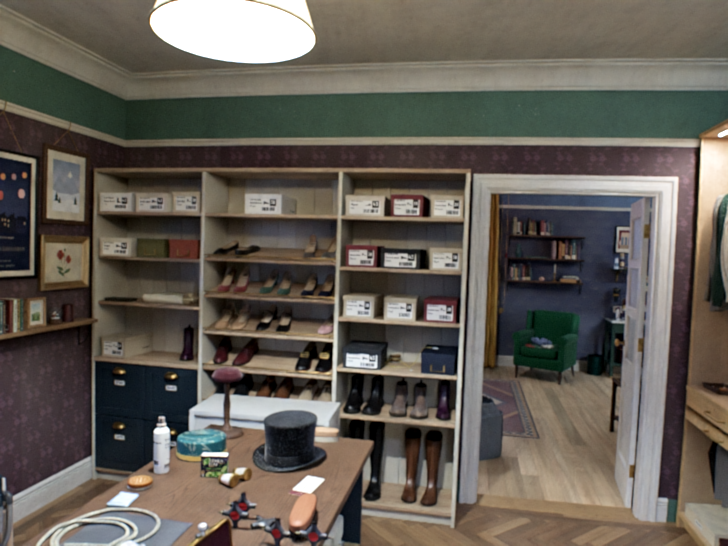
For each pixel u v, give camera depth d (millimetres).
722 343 3184
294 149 3701
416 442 3447
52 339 3316
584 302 7843
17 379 3053
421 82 3499
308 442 1871
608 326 7590
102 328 3700
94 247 3599
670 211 3255
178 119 3856
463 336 3298
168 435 1741
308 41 1630
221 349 3609
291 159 3707
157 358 3644
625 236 7695
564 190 3372
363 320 3276
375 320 3262
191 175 3633
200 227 3816
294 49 1705
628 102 3295
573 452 4532
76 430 3551
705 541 2897
